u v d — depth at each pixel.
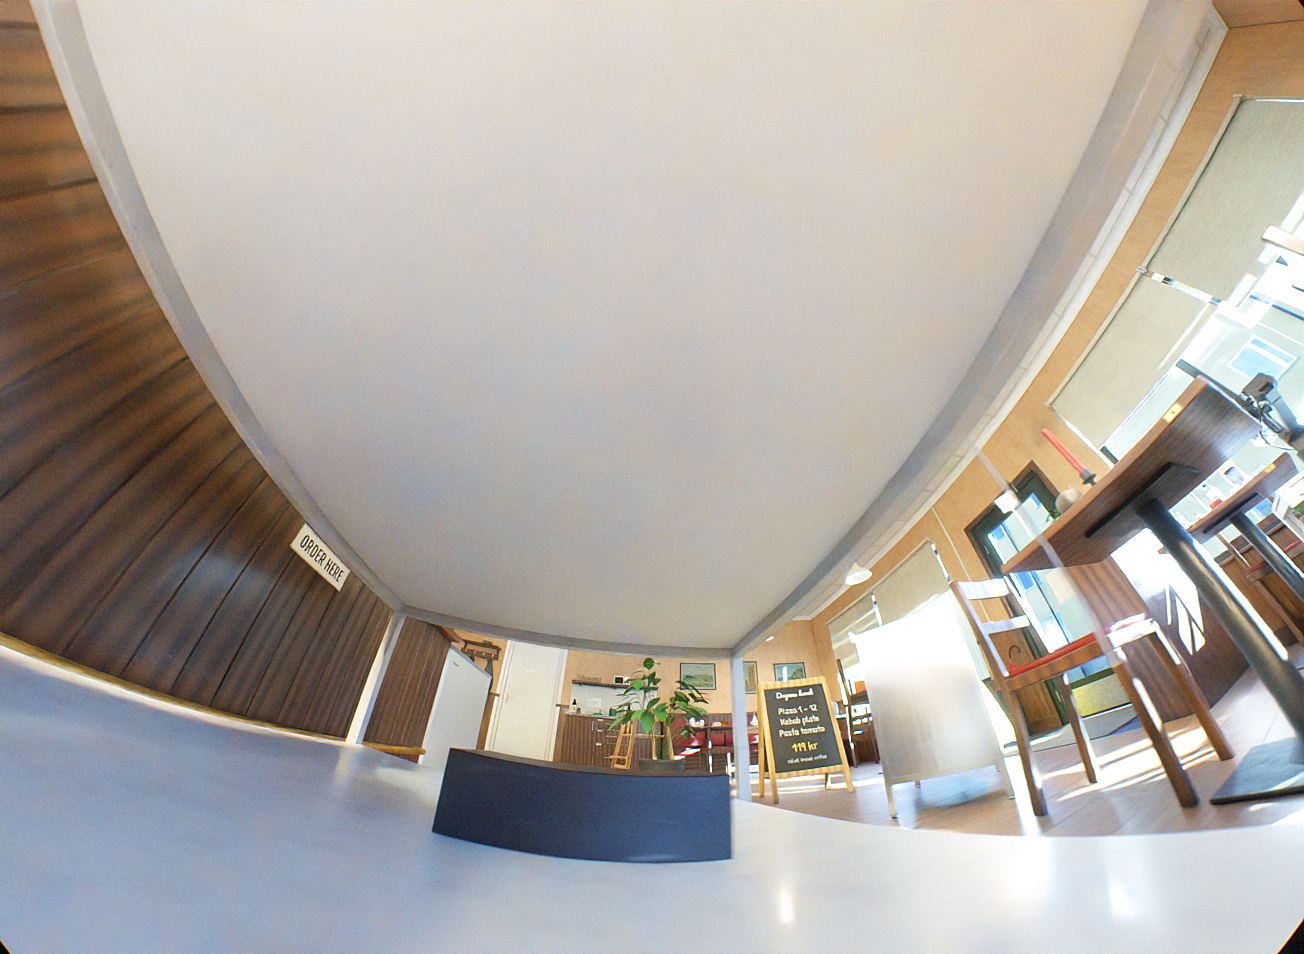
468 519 0.645
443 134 0.222
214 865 0.069
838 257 0.296
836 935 0.110
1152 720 0.287
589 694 4.890
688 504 0.577
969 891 0.110
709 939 0.127
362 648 1.051
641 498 0.571
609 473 0.534
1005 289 0.280
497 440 0.496
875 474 0.511
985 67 0.138
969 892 0.109
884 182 0.236
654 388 0.426
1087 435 1.727
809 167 0.240
